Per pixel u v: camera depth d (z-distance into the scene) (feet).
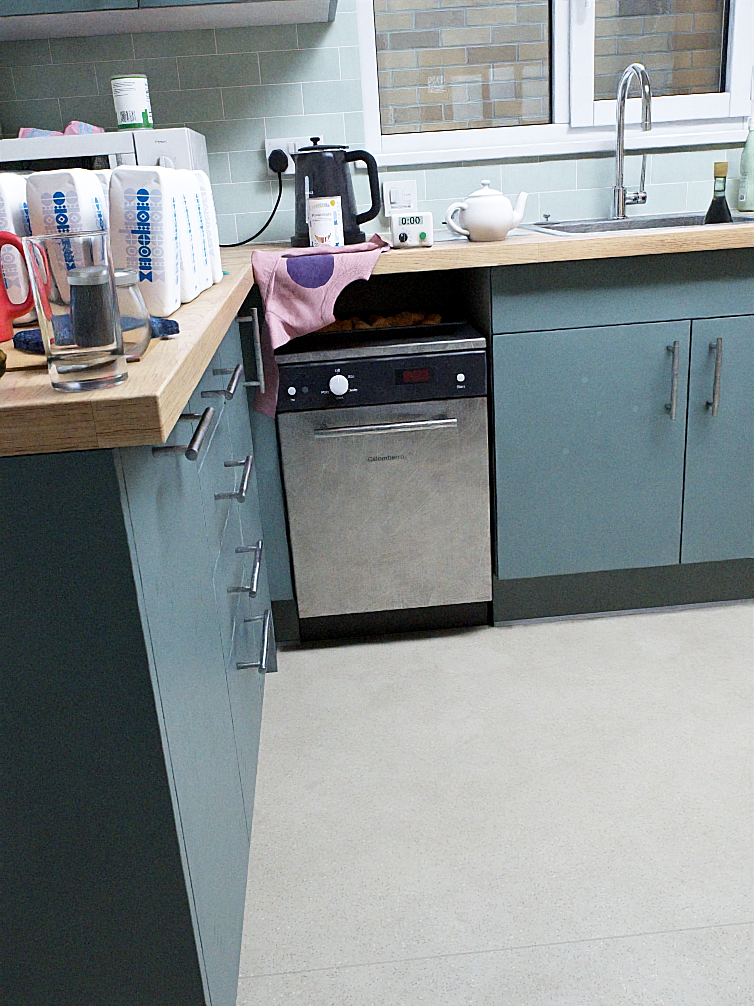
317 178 6.893
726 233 6.134
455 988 4.117
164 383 2.384
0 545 2.362
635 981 4.091
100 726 2.556
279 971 4.270
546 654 6.888
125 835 2.680
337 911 4.597
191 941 2.825
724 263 6.330
